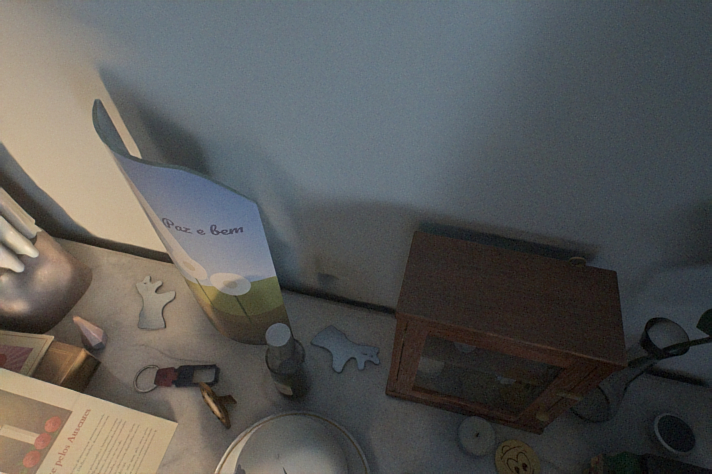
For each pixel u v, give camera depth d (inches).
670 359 20.04
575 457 18.04
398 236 18.06
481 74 11.74
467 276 14.22
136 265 23.63
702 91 10.67
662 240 14.66
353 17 11.40
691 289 16.14
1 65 16.07
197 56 13.59
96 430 17.61
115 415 18.09
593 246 15.69
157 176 12.22
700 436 18.57
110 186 20.58
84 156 19.23
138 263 23.71
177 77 14.44
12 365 18.42
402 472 17.66
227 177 17.87
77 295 22.23
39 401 17.48
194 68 13.98
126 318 21.72
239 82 13.97
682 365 20.17
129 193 20.64
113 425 17.89
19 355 18.69
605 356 12.61
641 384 19.88
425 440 18.39
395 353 15.95
